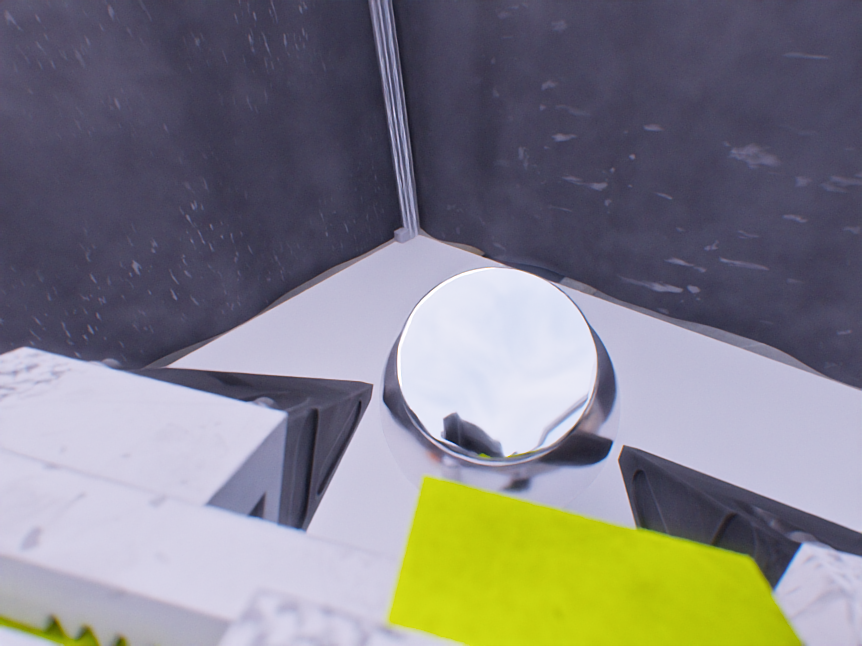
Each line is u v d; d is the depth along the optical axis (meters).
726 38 0.358
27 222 0.417
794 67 0.340
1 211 0.399
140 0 0.408
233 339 0.569
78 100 0.404
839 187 0.362
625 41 0.416
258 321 0.594
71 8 0.377
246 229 0.561
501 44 0.488
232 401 0.066
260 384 0.091
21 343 0.437
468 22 0.511
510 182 0.571
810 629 0.055
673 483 0.094
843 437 0.371
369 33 0.582
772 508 0.084
